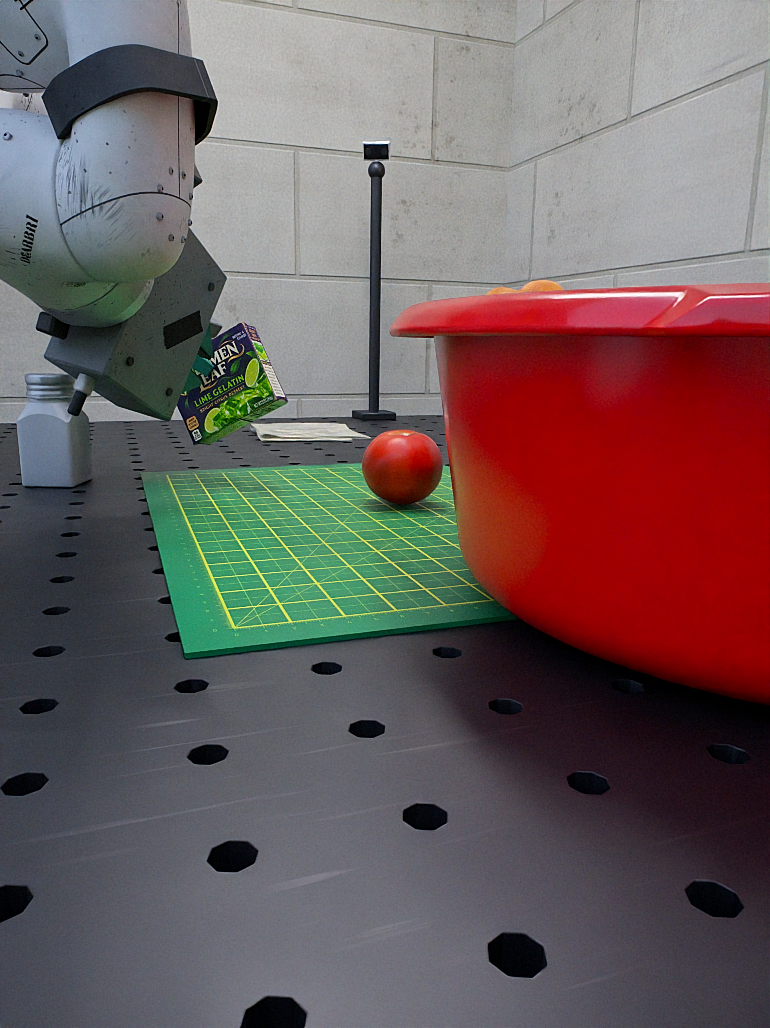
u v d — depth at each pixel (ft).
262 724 0.842
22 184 1.160
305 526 1.704
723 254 3.149
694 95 3.242
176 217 1.245
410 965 0.519
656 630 0.861
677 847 0.645
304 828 0.663
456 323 0.883
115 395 1.686
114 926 0.550
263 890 0.588
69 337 1.542
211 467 2.527
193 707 0.878
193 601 1.206
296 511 1.853
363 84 4.308
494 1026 0.474
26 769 0.747
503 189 4.728
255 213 4.261
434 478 1.861
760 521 0.757
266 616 1.146
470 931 0.550
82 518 1.788
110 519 1.782
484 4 4.441
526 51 4.439
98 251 1.201
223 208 4.198
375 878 0.603
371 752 0.788
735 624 0.805
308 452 2.898
